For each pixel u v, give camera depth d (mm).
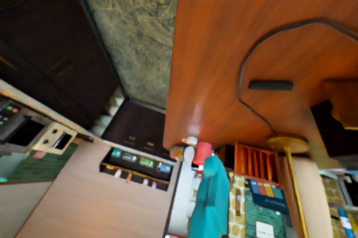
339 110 182
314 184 440
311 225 396
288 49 193
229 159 591
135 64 1897
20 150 1147
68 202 2140
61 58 1174
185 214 5120
